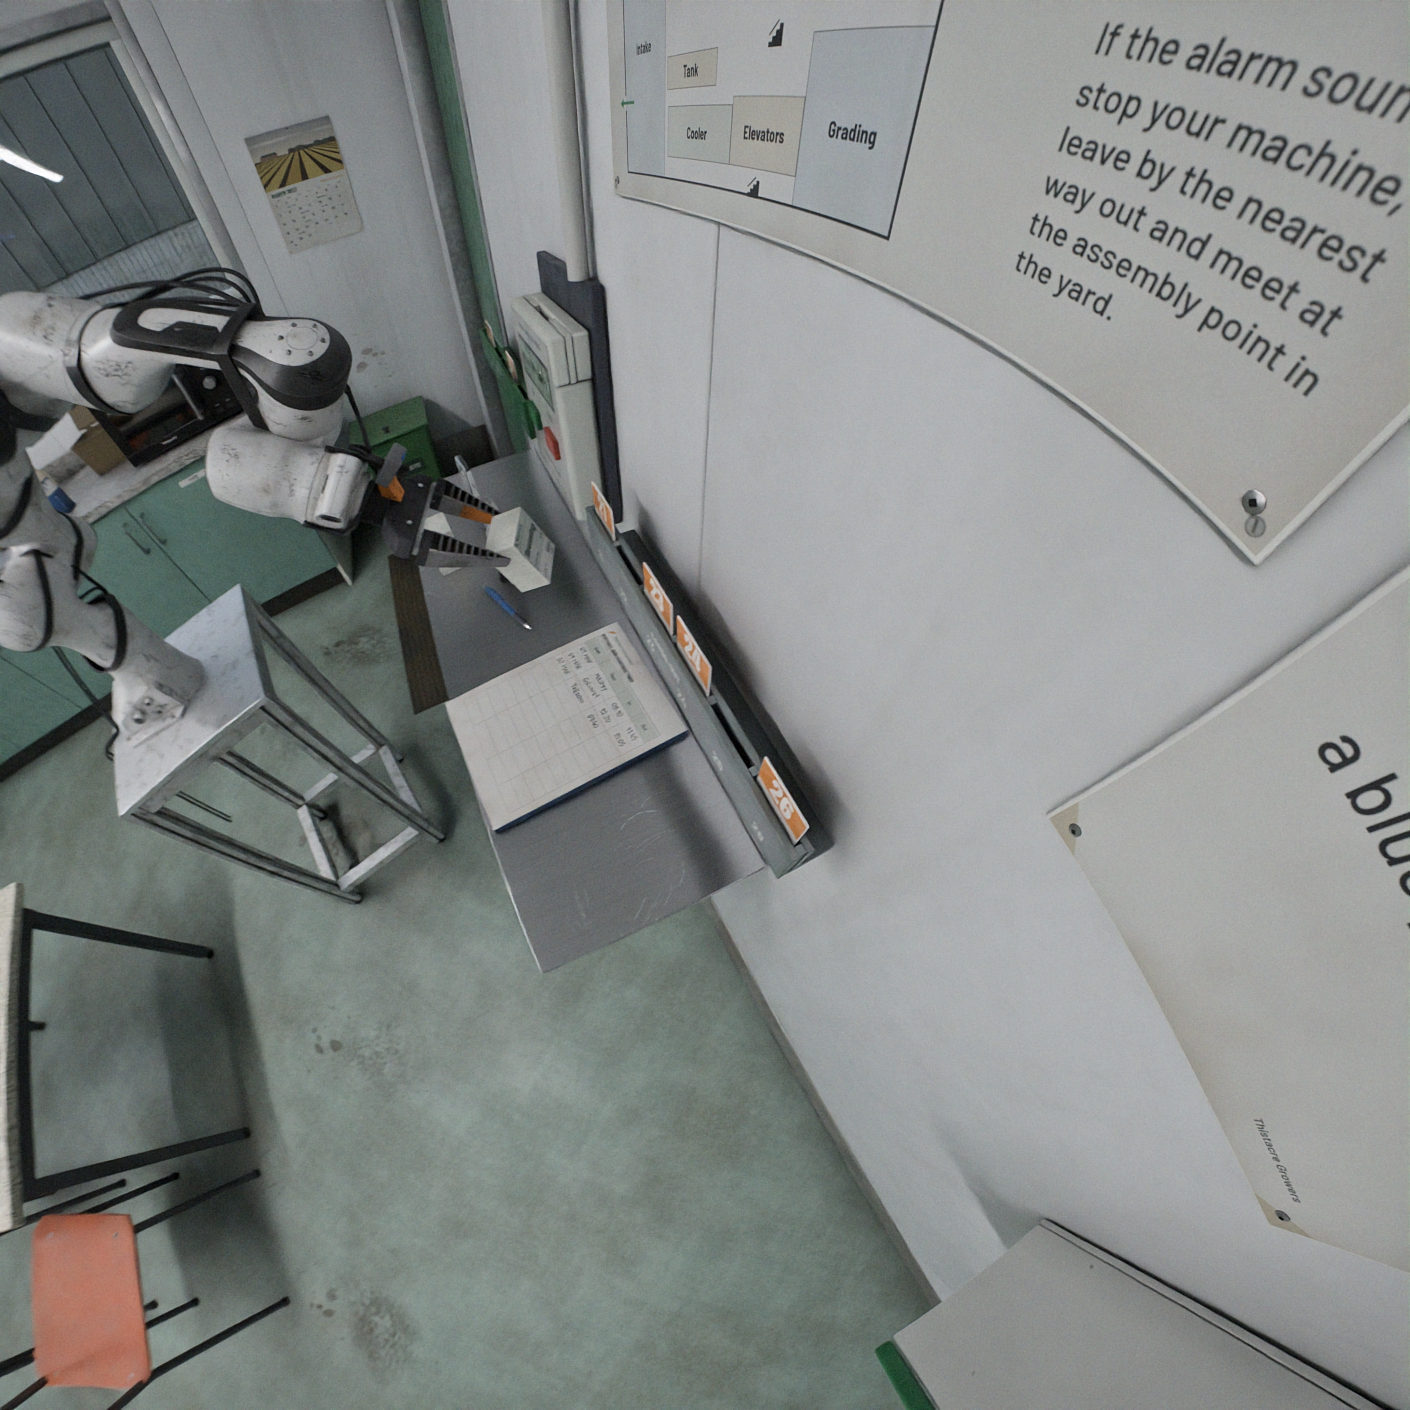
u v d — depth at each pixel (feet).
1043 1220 0.825
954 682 0.678
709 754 1.388
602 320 1.195
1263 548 0.242
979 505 0.511
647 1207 3.389
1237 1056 0.346
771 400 0.769
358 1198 3.123
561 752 2.145
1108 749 0.470
